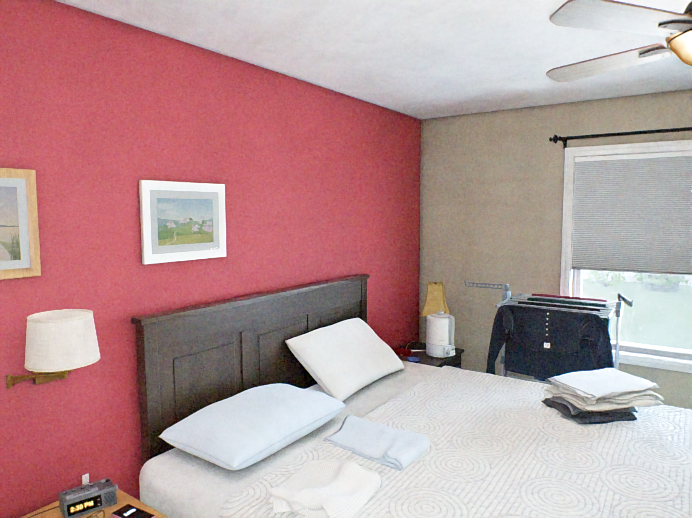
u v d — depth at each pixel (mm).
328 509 1596
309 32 2160
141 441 2142
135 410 2155
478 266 4039
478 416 2456
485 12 1943
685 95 3159
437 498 1749
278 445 2066
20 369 1768
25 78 1733
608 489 1794
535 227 3761
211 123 2418
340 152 3302
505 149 3842
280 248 2869
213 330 2385
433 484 1843
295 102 2911
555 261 3697
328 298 3132
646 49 1699
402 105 3662
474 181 4002
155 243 2183
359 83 3029
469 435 2247
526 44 2317
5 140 1693
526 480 1863
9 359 1737
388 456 1990
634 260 3414
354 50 2406
